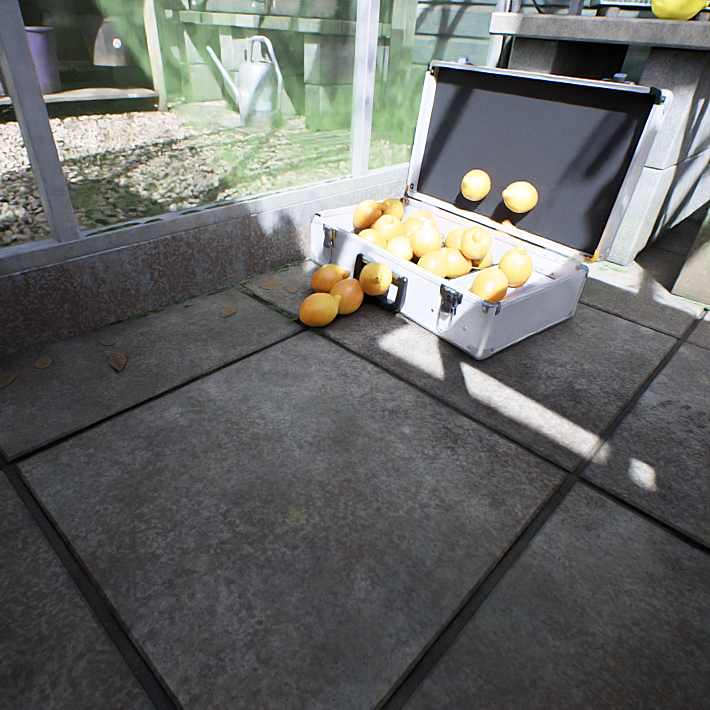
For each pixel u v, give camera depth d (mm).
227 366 727
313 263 1029
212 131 801
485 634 418
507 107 903
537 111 862
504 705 375
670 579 471
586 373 748
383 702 375
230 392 668
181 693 371
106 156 702
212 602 430
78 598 427
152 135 735
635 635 425
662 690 390
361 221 1018
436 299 779
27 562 452
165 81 716
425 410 657
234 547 475
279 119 882
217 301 875
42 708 360
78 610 418
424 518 513
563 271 867
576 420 656
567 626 428
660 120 730
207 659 392
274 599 434
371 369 728
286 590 442
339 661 395
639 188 1023
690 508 541
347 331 812
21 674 377
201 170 816
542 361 769
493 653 406
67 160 669
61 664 384
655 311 930
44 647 393
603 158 797
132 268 777
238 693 373
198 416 625
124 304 794
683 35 862
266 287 922
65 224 682
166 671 383
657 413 675
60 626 407
